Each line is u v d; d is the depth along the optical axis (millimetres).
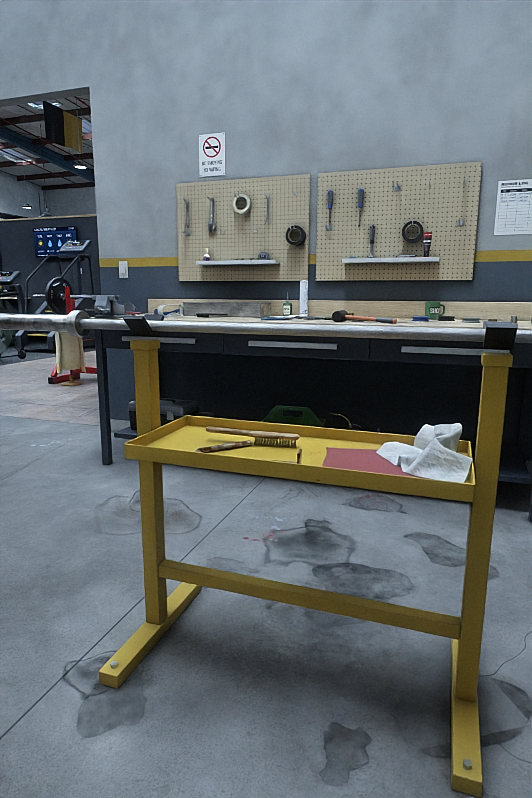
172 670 1444
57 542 2181
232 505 2572
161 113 3327
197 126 3264
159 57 3263
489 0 2634
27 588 1841
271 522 2383
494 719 1283
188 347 2830
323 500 2641
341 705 1324
